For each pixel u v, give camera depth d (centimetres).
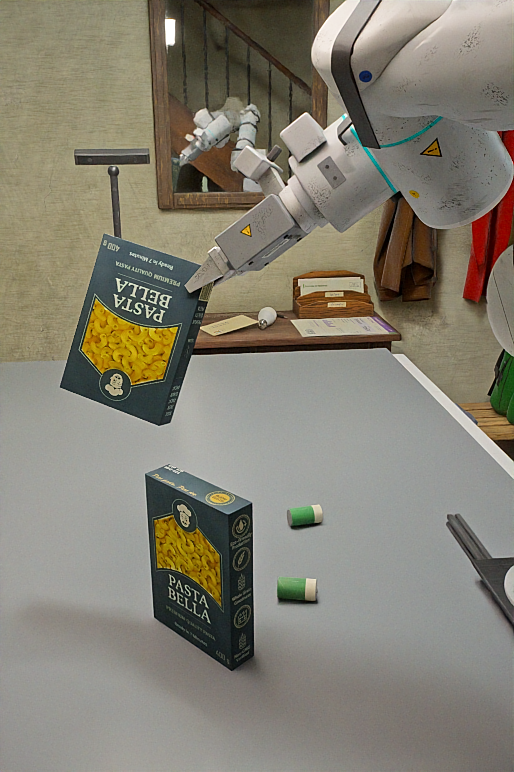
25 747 69.8
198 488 78.7
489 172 65.9
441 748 69.3
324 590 93.2
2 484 122.1
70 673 79.3
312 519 107.8
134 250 84.6
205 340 224.4
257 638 84.5
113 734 71.2
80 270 249.2
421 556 100.5
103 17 225.9
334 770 67.0
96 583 95.1
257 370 179.0
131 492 119.0
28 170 237.5
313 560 99.8
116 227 174.6
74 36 226.7
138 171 241.2
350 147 73.5
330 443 137.0
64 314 253.4
